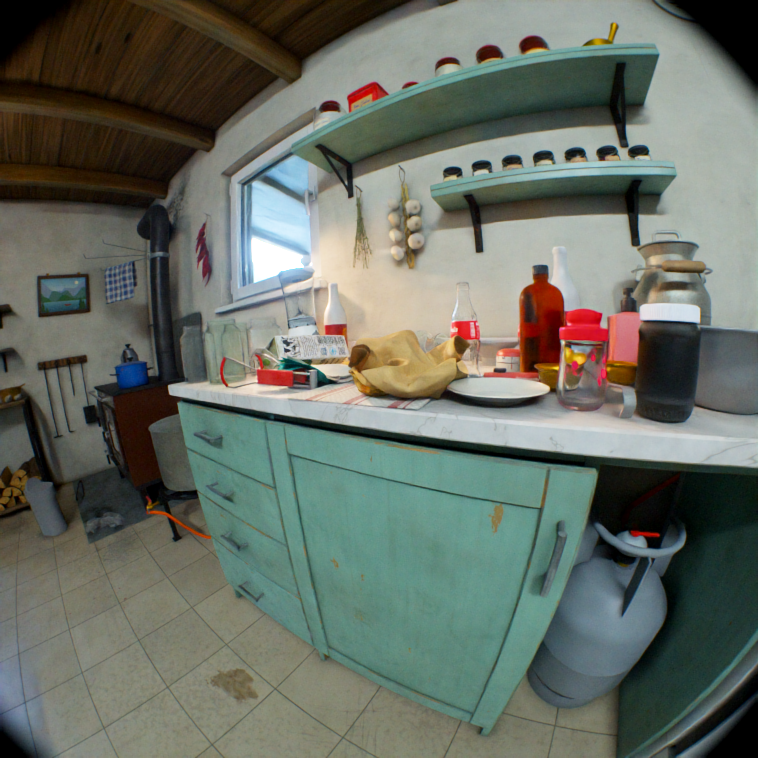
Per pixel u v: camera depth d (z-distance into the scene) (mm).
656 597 355
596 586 431
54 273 1547
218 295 1579
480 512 342
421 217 867
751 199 295
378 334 1048
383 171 895
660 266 376
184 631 752
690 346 187
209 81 945
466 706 421
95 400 1982
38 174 970
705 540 332
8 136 590
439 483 360
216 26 564
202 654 676
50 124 717
